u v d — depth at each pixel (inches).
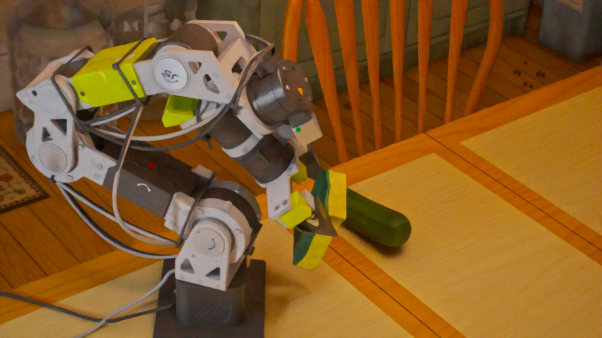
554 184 65.33
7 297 54.43
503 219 62.17
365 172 65.23
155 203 50.55
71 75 49.01
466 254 59.36
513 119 71.19
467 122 70.55
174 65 46.11
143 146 51.78
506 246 60.15
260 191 115.15
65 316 53.53
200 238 50.32
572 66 141.71
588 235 61.45
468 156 67.31
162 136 47.53
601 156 68.15
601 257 59.89
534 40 147.05
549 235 61.20
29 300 54.10
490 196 63.93
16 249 105.05
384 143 124.13
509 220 62.12
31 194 111.96
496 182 65.19
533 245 60.37
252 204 51.30
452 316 55.20
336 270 57.65
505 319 55.26
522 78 138.34
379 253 58.99
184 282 51.94
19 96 49.42
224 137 47.94
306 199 48.58
